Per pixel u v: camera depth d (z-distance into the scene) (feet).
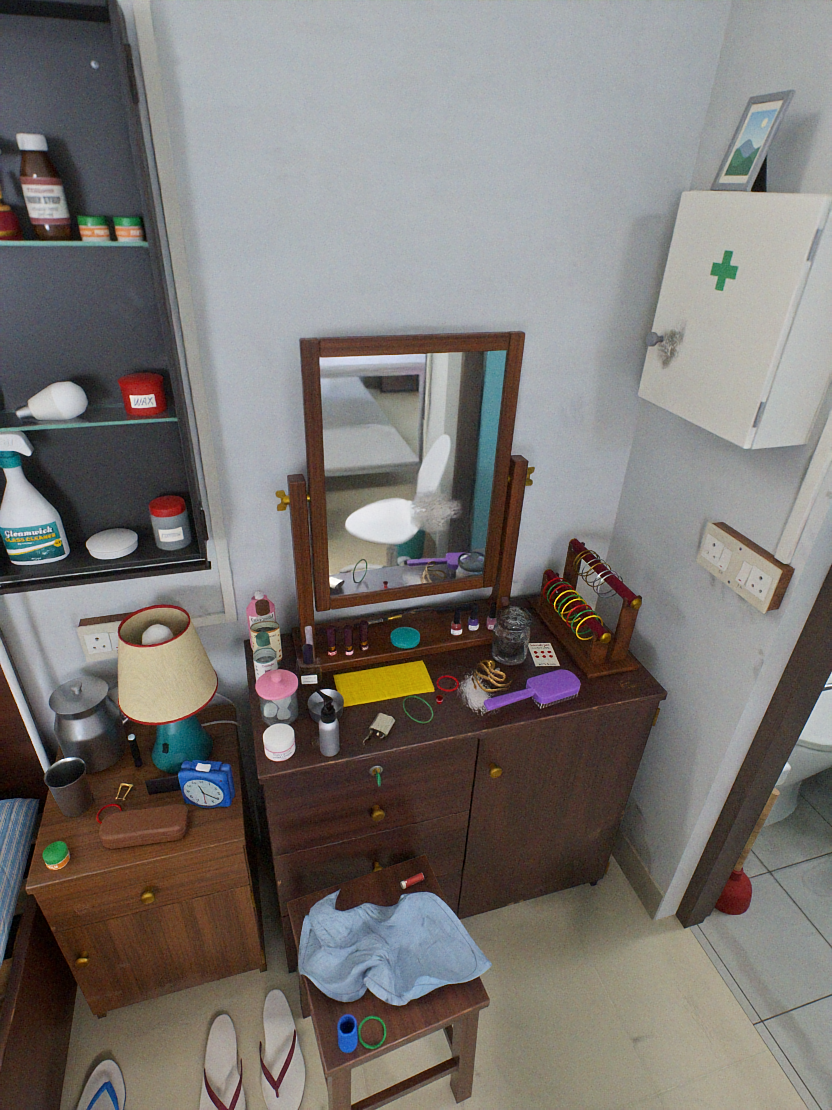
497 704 4.074
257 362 3.818
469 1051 3.963
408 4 3.149
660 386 3.891
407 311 3.916
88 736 4.196
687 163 3.939
